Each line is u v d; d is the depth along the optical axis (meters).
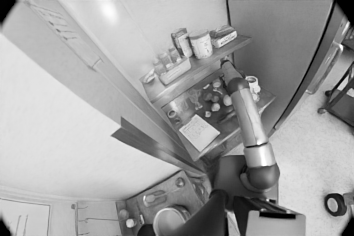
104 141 0.295
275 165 0.271
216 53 0.613
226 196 0.389
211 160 1.288
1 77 0.081
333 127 0.867
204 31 0.520
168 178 0.800
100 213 0.526
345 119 0.707
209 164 1.272
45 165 0.237
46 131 0.186
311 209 0.643
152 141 0.437
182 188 0.661
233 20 0.650
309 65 0.397
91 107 0.214
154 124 0.654
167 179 0.736
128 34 0.549
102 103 0.263
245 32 0.644
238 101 0.371
